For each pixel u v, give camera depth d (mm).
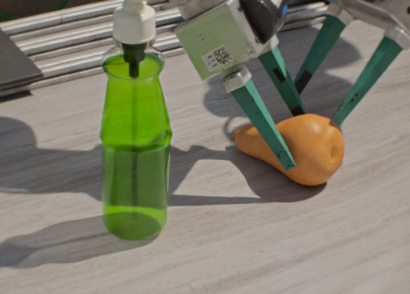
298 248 850
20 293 785
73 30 1225
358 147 1000
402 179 950
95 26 1188
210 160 970
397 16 896
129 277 809
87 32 1172
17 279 801
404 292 800
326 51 975
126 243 849
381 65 904
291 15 1235
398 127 1038
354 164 971
